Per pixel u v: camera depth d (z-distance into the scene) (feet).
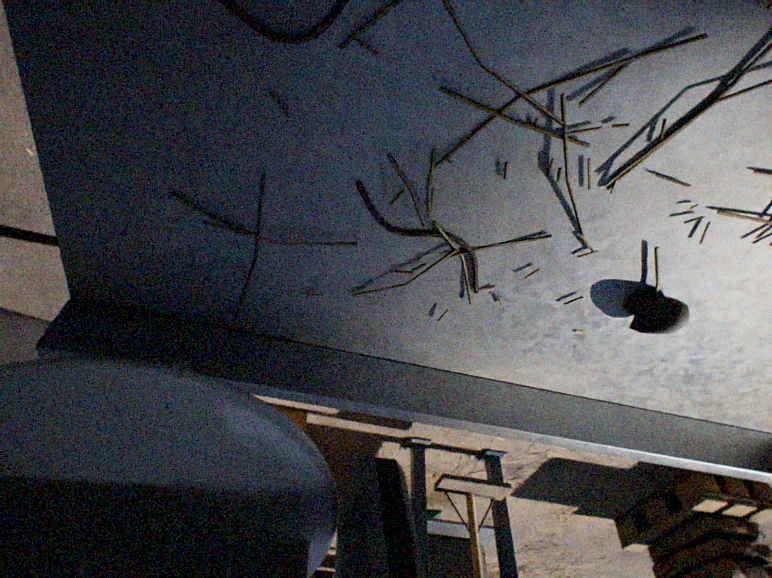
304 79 0.788
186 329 1.165
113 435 0.236
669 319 1.040
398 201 0.942
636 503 7.829
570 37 0.738
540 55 0.757
